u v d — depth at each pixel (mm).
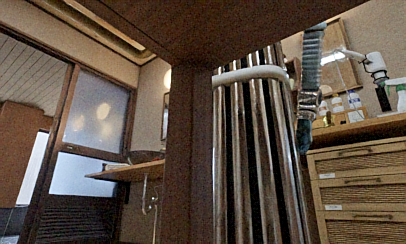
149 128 2822
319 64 751
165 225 241
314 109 757
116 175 2269
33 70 3675
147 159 2020
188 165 246
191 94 278
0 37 3001
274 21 239
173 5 222
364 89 1475
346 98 1526
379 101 1402
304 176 1544
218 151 511
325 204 978
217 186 484
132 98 3214
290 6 222
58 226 2165
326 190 996
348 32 1651
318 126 1391
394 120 914
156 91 2970
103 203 2543
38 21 2422
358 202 914
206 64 310
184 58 298
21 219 4594
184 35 259
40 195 2111
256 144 481
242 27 247
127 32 255
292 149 497
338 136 1094
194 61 298
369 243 859
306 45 745
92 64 2808
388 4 1545
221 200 468
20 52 3268
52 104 4825
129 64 3283
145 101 3062
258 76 537
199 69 303
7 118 4585
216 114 549
